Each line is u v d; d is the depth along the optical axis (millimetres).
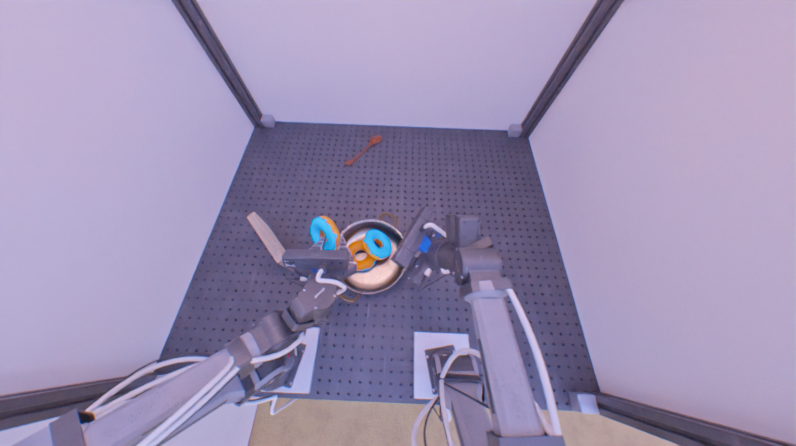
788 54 323
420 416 393
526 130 926
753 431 340
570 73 724
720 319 379
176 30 619
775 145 331
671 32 465
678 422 395
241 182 849
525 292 693
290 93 867
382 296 683
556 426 228
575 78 716
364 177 866
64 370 432
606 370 574
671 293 447
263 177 860
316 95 871
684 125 437
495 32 670
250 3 632
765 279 335
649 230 490
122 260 518
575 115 710
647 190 497
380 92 850
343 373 599
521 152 928
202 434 895
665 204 463
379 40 700
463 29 667
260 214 794
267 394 578
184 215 665
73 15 425
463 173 880
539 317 663
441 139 953
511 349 277
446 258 430
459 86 818
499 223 791
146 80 551
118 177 504
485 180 867
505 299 684
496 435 237
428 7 625
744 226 357
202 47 698
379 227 762
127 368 536
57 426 260
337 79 813
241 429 1134
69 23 421
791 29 321
